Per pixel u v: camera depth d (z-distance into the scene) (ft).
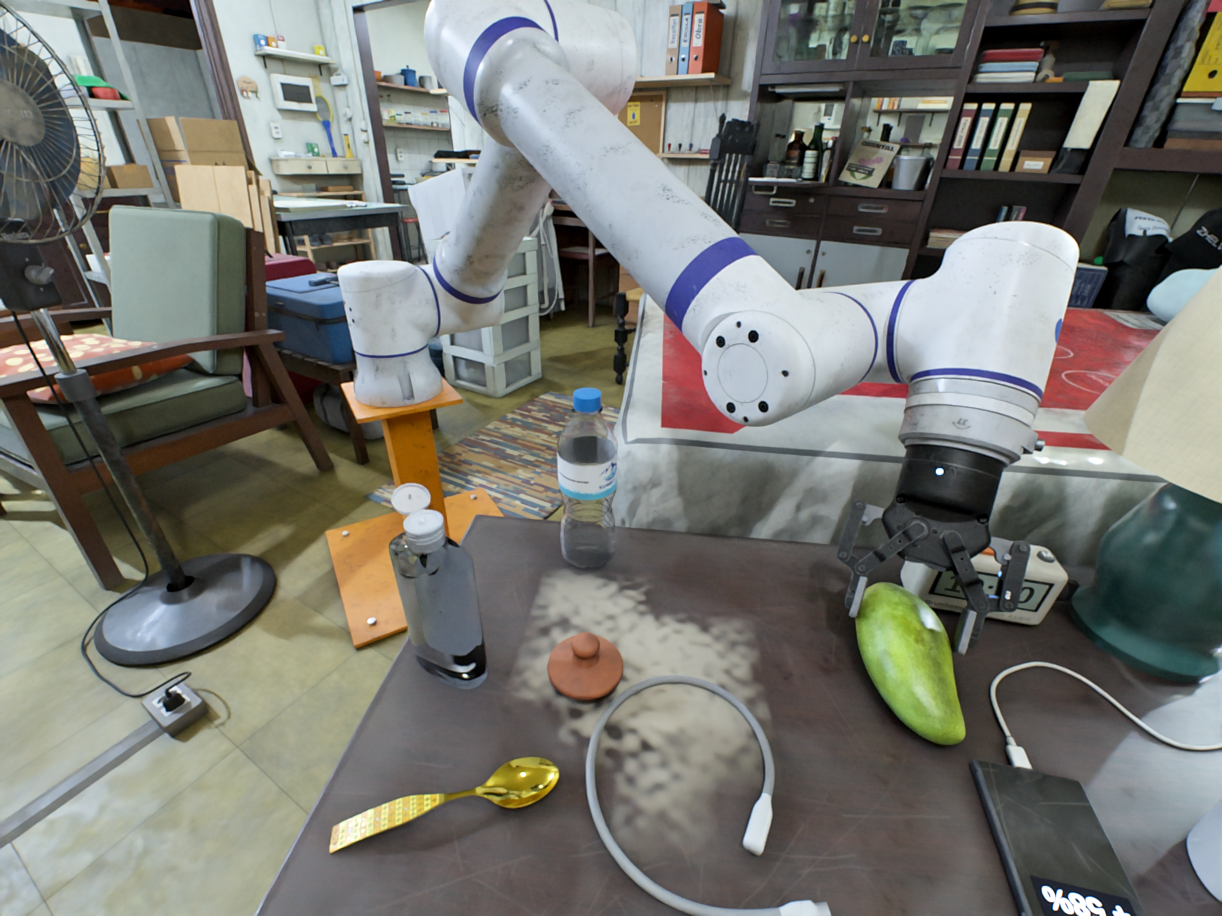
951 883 1.063
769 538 2.161
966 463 1.372
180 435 4.713
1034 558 1.622
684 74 9.562
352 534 5.054
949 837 1.139
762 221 9.693
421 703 1.402
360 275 3.358
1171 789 1.231
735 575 1.873
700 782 1.238
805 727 1.366
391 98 16.848
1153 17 6.287
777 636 1.632
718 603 1.751
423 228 10.858
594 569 1.884
